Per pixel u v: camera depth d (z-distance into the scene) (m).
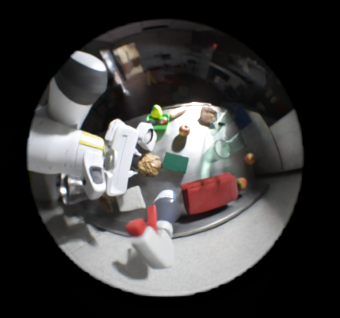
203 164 0.309
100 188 0.078
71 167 0.057
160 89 1.828
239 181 0.229
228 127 0.344
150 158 0.303
